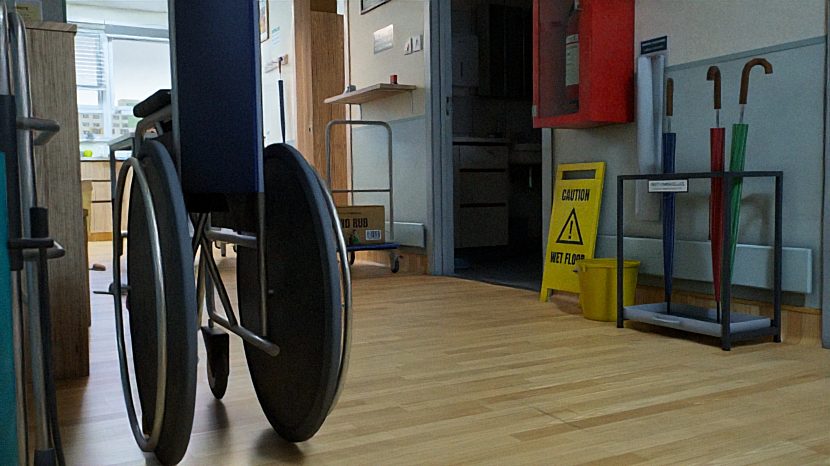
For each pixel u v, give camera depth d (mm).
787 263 2381
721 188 2451
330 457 1426
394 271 4542
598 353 2277
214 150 1307
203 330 1865
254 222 1509
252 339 1530
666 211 2673
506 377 2005
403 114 4638
